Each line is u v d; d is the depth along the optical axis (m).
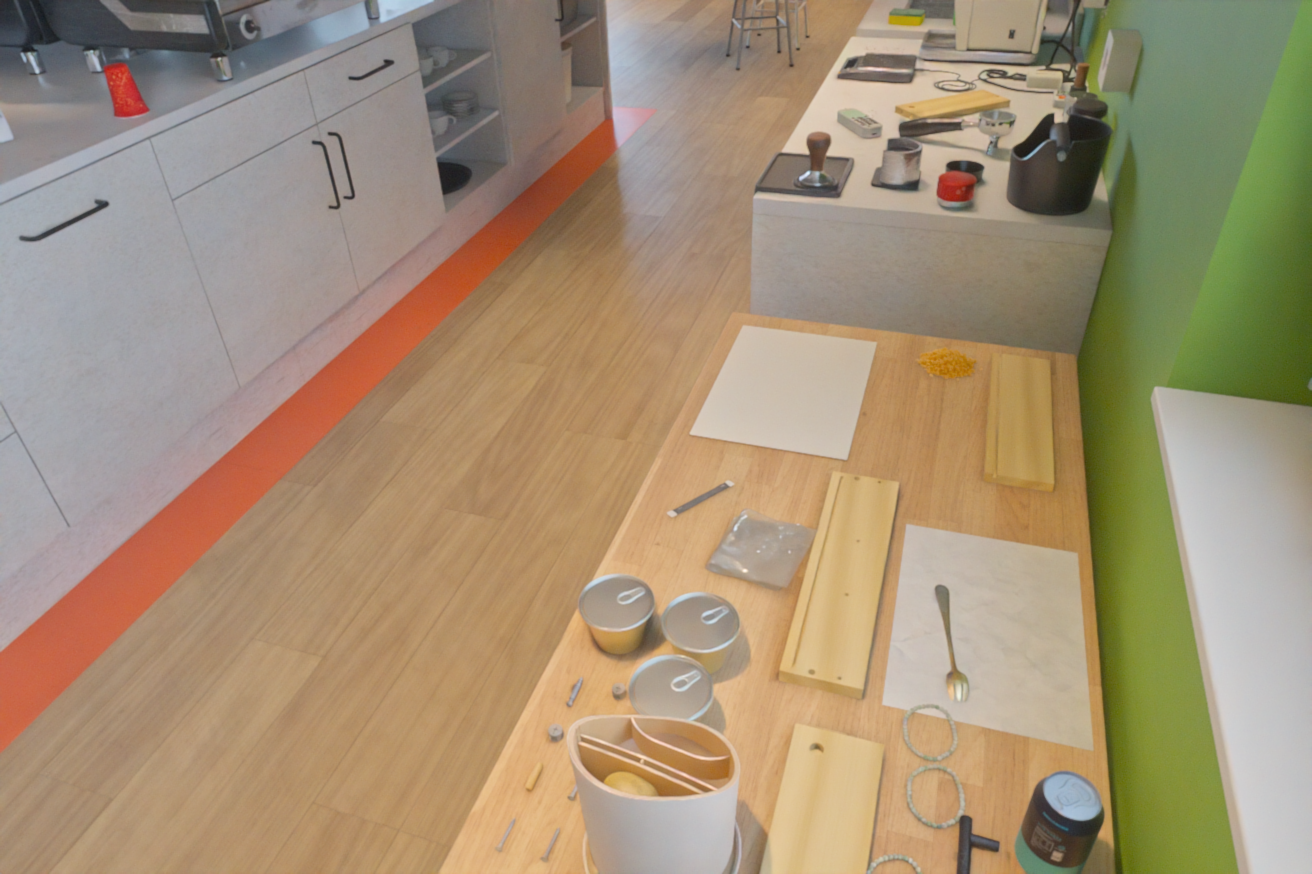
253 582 2.176
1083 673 1.003
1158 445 1.000
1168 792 0.785
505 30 3.680
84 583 2.191
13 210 1.869
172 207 2.248
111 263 2.108
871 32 2.636
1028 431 1.336
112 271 2.114
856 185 1.683
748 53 5.919
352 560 2.225
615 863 0.763
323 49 2.668
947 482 1.272
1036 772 0.908
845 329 1.619
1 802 1.726
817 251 1.674
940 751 0.931
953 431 1.367
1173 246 1.078
